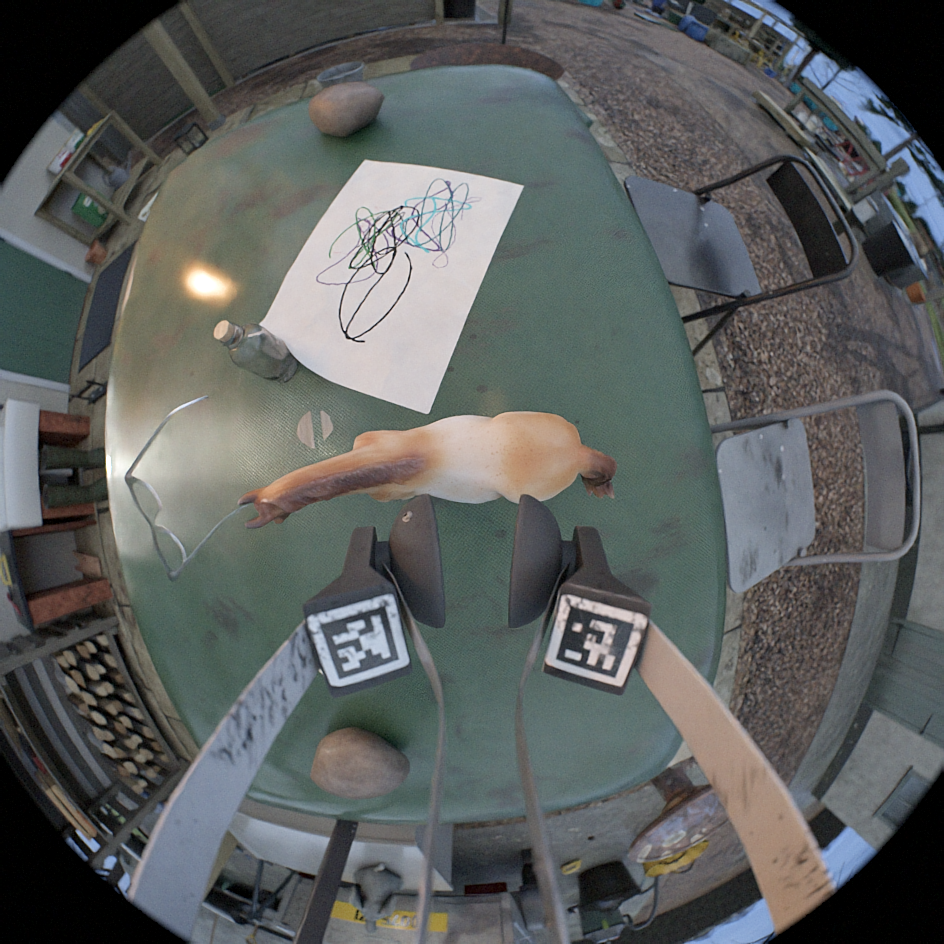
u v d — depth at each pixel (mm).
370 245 287
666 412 280
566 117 277
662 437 279
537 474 163
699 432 282
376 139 288
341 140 287
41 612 444
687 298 1040
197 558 281
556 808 274
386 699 285
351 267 286
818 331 1062
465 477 168
